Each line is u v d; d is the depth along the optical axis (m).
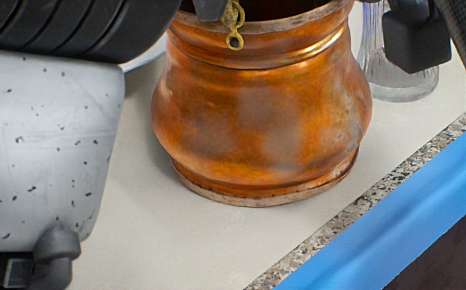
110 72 0.328
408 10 0.523
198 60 0.679
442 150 0.764
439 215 0.728
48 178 0.311
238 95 0.676
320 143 0.694
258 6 0.765
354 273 0.669
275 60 0.664
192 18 0.649
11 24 0.297
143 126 0.794
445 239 0.829
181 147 0.703
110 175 0.751
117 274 0.675
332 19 0.662
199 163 0.700
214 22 0.644
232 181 0.702
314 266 0.677
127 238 0.701
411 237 0.709
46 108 0.312
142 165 0.759
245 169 0.691
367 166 0.752
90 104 0.322
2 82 0.303
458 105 0.805
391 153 0.762
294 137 0.688
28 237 0.311
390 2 0.528
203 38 0.655
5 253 0.317
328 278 0.663
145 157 0.765
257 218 0.713
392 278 0.714
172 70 0.700
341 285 0.662
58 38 0.309
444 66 0.845
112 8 0.308
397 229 0.694
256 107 0.678
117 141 0.781
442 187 0.724
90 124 0.321
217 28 0.645
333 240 0.695
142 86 0.833
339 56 0.691
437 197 0.718
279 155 0.688
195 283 0.668
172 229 0.706
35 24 0.300
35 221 0.311
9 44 0.306
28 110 0.308
